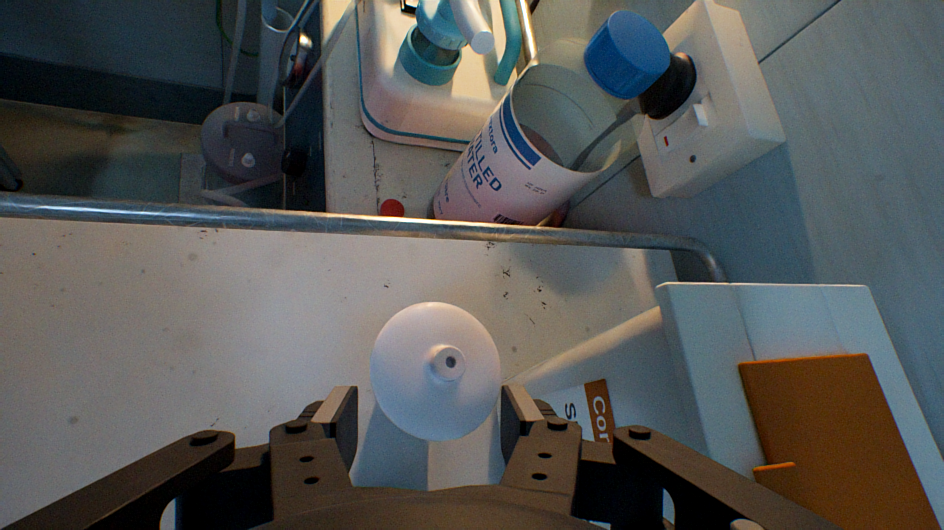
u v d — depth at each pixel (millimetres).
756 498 90
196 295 234
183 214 204
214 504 108
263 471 112
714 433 141
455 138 484
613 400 179
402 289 276
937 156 258
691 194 387
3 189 1034
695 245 322
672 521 153
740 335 159
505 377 282
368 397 249
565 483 84
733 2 365
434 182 501
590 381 192
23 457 192
